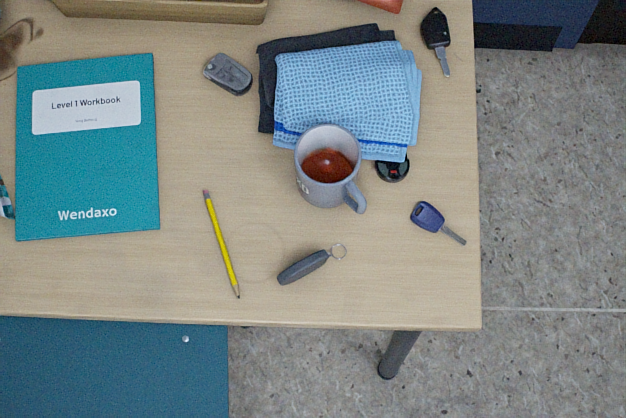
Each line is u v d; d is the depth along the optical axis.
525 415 1.914
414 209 1.258
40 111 1.295
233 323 1.226
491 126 2.105
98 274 1.236
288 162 1.285
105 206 1.254
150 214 1.252
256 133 1.297
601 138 2.100
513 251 2.019
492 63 2.152
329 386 1.930
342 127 1.197
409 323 1.220
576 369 1.943
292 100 1.251
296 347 1.954
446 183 1.278
